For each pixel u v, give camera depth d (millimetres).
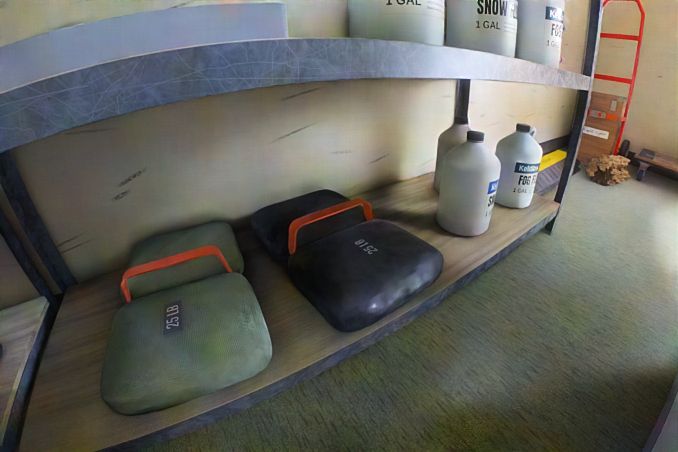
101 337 439
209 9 206
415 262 496
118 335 359
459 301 650
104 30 169
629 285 597
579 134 674
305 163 825
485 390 441
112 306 516
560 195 813
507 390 432
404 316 492
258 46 197
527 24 524
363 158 928
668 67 1116
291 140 771
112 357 326
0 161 391
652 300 530
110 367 312
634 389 357
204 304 420
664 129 1274
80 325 461
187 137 623
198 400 349
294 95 719
